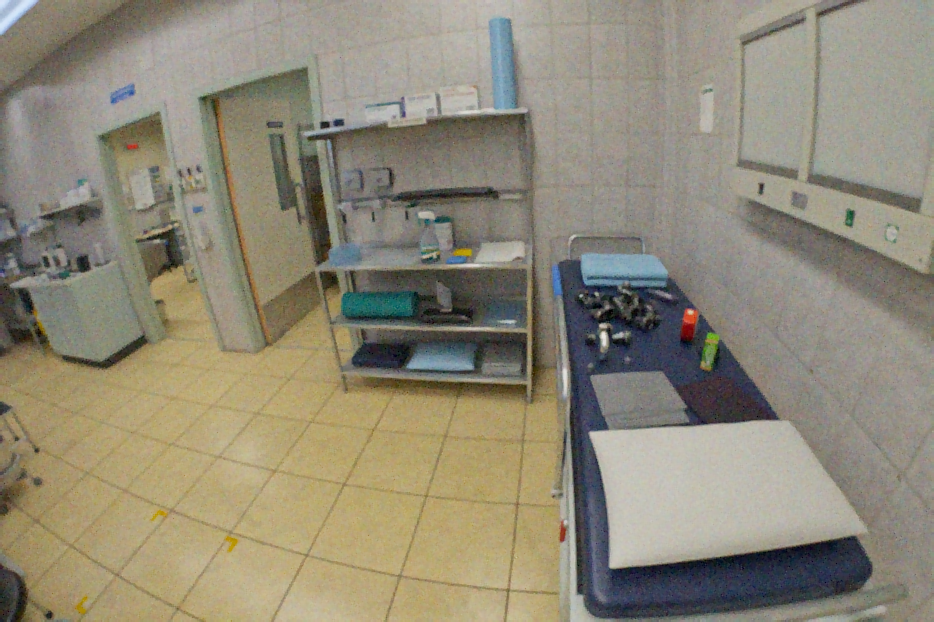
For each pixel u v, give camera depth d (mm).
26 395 2399
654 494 620
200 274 2834
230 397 2471
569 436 996
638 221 2162
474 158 2182
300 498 1686
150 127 5592
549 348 2581
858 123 571
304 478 1808
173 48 2134
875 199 546
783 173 869
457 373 2367
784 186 869
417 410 2307
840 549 497
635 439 766
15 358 3064
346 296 2339
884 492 540
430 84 2049
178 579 1213
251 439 2075
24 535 1217
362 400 2421
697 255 1728
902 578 435
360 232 2476
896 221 495
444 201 2190
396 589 1272
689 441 713
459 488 1738
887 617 437
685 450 691
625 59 1824
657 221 2136
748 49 955
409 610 1188
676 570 556
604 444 792
